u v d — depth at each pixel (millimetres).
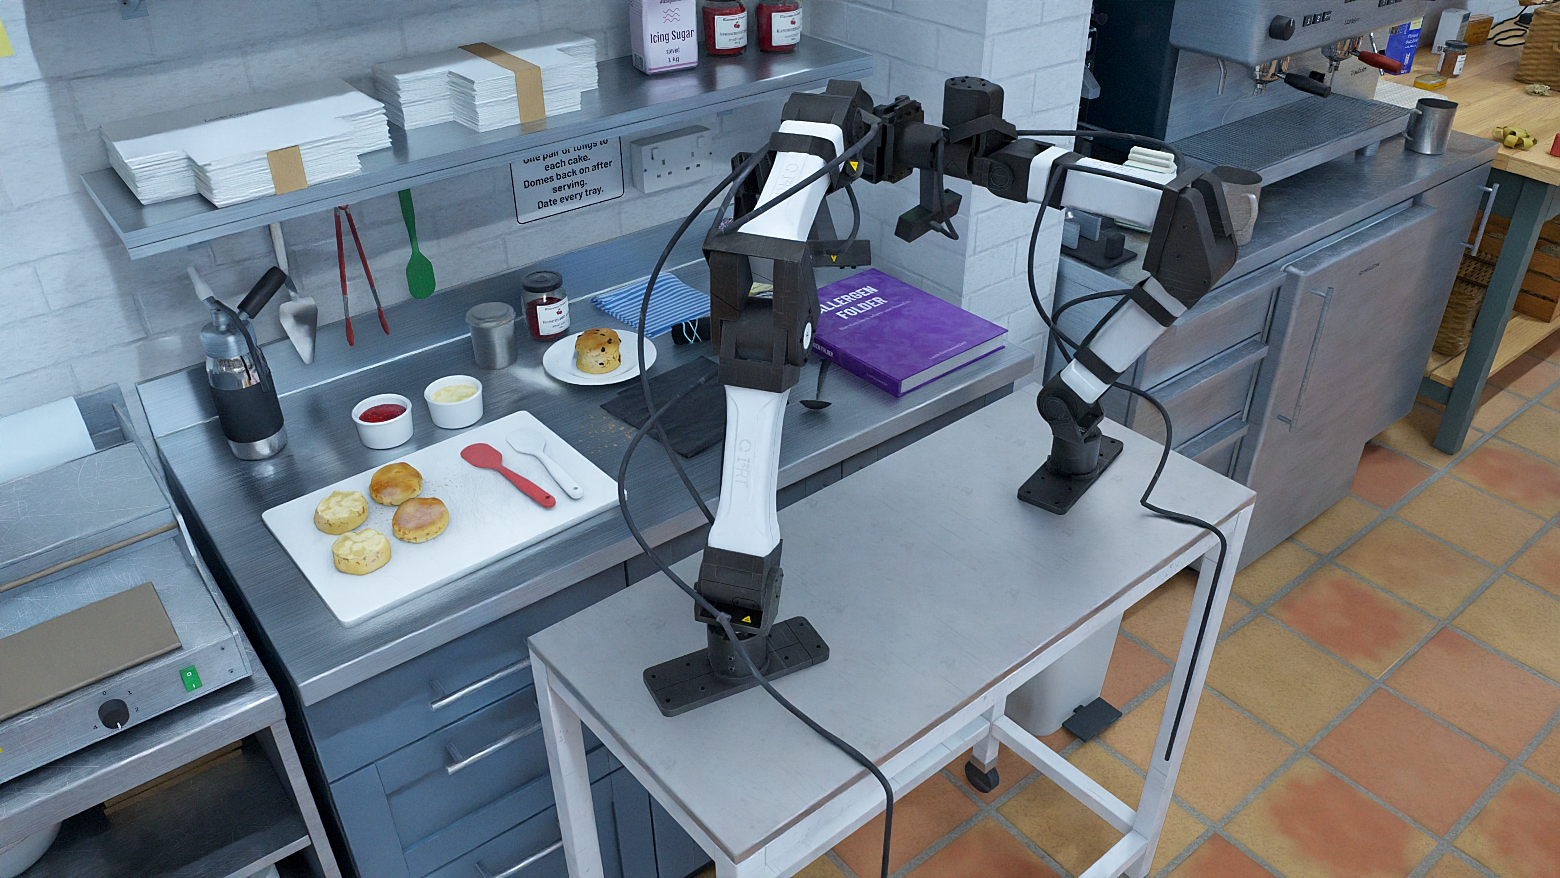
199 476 1592
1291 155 2343
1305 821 2171
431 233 1826
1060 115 1988
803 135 1174
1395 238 2456
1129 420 2190
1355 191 2460
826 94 1220
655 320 1962
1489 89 3256
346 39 1613
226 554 1446
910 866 2107
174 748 1191
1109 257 2144
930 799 2233
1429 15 3607
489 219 1880
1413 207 2540
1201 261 1278
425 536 1441
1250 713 2408
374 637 1318
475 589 1388
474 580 1402
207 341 1519
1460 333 3212
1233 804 2209
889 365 1773
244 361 1545
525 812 1632
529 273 1900
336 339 1789
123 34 1435
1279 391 2414
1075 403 1480
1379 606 2680
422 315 1864
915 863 2112
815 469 1642
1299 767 2282
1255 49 2141
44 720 1121
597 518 1504
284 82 1586
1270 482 2601
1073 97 1989
